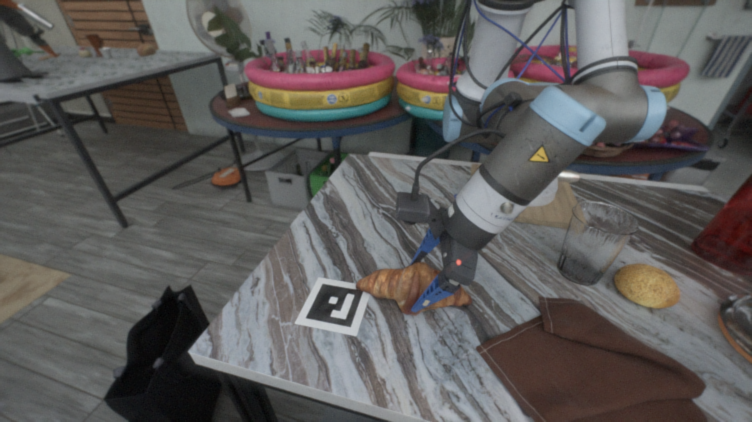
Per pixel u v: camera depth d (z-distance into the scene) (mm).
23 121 3526
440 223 355
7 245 1969
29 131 3587
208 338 406
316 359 382
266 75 1468
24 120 3533
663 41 1958
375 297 458
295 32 2573
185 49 2948
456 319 426
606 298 452
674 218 606
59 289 1670
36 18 2041
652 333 406
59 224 2143
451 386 354
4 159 3003
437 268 504
